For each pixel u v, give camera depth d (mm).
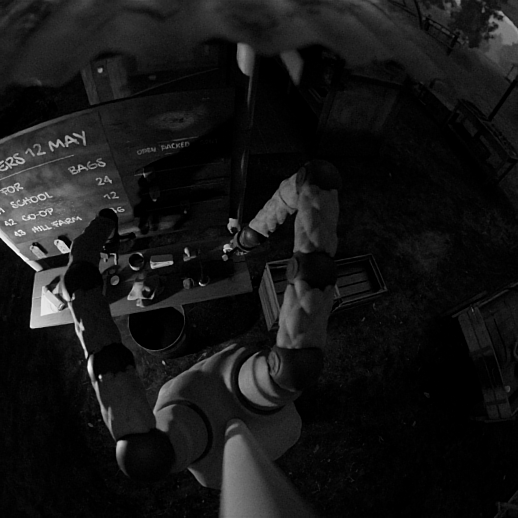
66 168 650
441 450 1647
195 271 1165
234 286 1156
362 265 2181
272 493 108
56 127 526
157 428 433
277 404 537
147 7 156
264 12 175
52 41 125
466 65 10143
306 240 501
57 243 880
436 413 1805
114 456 1418
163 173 811
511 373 1497
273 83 3885
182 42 140
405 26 244
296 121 3366
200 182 896
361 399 1833
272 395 530
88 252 540
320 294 479
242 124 751
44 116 2942
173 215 1008
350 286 2073
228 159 838
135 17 142
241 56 563
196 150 770
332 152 3042
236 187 1000
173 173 824
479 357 1465
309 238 499
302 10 183
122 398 411
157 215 980
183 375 654
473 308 1522
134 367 482
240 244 938
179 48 138
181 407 554
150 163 758
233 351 704
